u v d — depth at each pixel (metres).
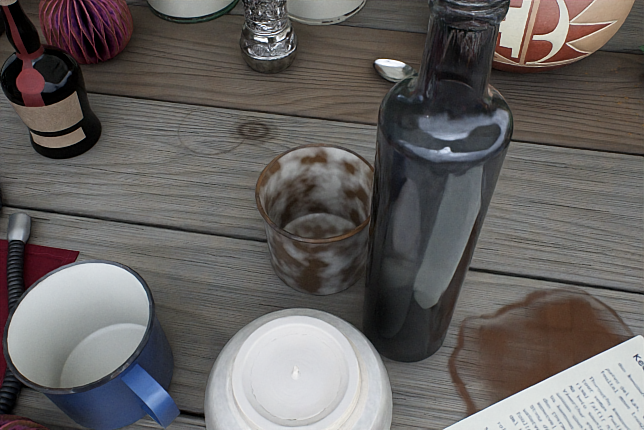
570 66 0.607
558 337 0.431
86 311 0.411
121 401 0.363
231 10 0.669
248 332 0.360
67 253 0.476
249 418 0.318
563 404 0.401
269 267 0.468
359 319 0.441
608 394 0.405
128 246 0.481
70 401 0.346
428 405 0.403
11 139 0.553
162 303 0.450
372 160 0.534
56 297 0.384
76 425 0.397
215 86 0.593
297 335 0.350
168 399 0.346
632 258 0.471
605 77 0.597
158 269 0.468
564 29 0.507
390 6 0.670
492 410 0.399
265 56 0.578
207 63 0.614
